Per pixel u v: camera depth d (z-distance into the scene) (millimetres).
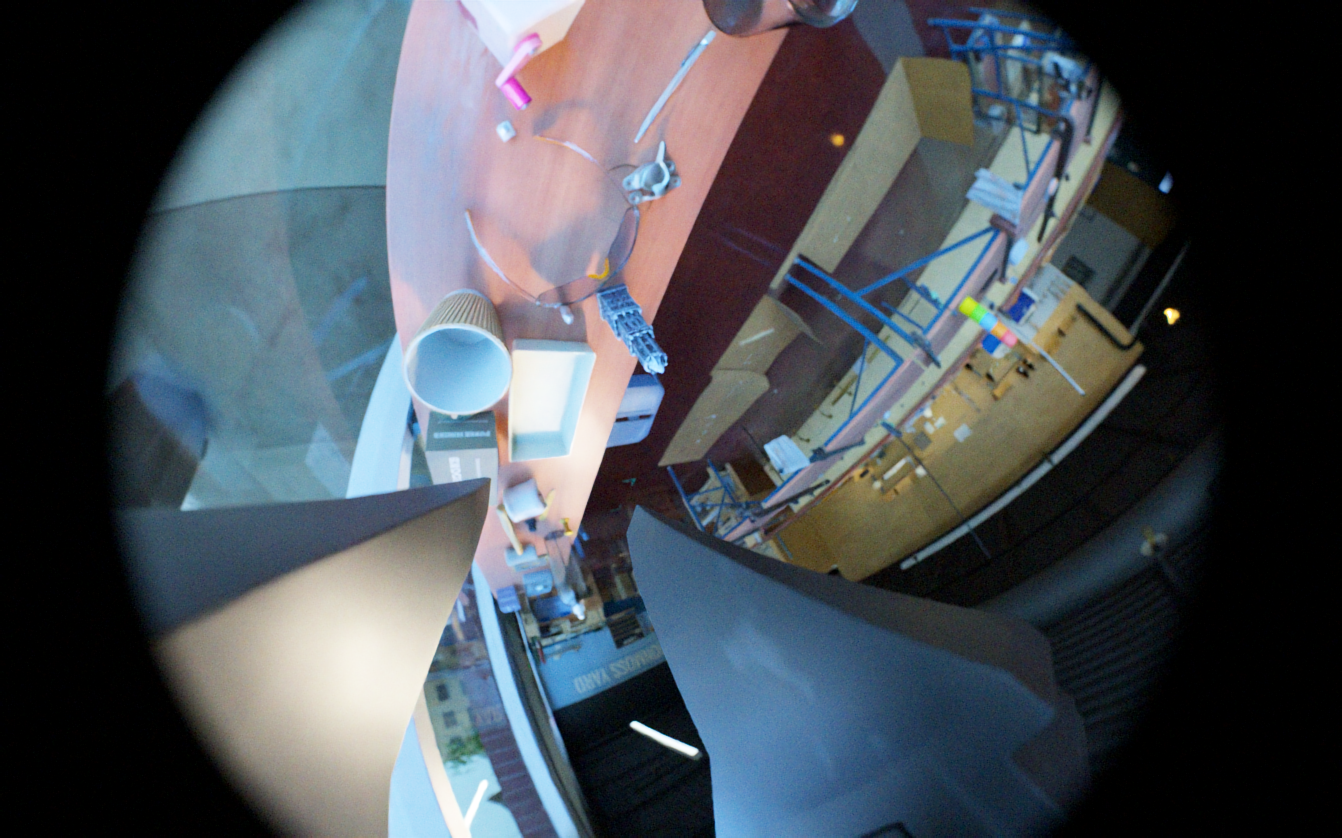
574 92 155
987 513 2788
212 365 419
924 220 1848
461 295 235
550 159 197
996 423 3188
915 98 844
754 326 2096
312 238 515
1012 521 3541
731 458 3985
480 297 254
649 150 225
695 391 2419
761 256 1614
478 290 262
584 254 290
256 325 520
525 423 439
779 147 1065
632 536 73
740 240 1468
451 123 132
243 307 440
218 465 611
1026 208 580
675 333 1835
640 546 67
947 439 3963
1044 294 2054
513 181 198
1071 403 2061
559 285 305
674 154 236
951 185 1565
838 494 5978
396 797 82
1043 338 2238
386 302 874
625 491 3281
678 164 247
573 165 210
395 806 75
